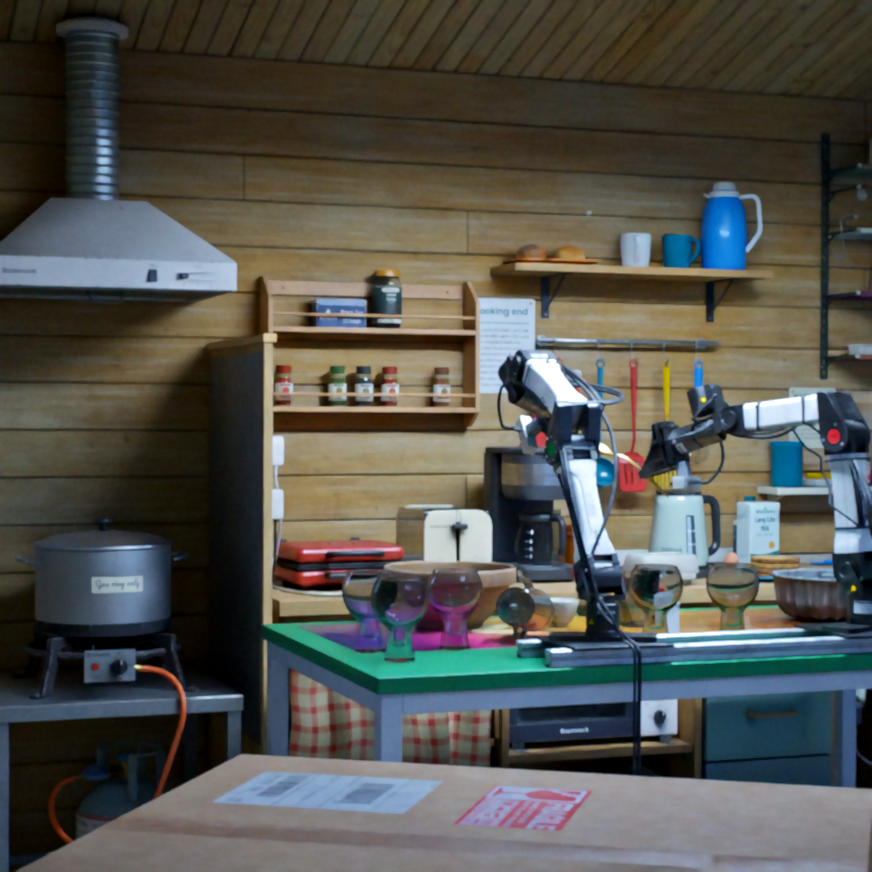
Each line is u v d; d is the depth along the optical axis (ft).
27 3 13.718
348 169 15.183
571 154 15.846
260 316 14.912
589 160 15.903
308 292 15.057
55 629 13.173
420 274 15.409
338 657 10.992
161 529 14.720
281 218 15.001
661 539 14.987
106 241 13.243
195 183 14.761
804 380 16.649
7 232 14.277
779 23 15.118
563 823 6.109
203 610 14.846
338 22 14.434
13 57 14.269
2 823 12.560
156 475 14.704
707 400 12.354
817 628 11.593
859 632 11.366
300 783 6.739
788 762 14.529
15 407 14.322
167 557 13.512
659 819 6.179
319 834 5.891
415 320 15.401
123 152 14.565
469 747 13.752
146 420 14.664
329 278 15.146
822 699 14.621
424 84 15.391
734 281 16.243
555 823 6.109
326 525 15.176
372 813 6.250
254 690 13.238
